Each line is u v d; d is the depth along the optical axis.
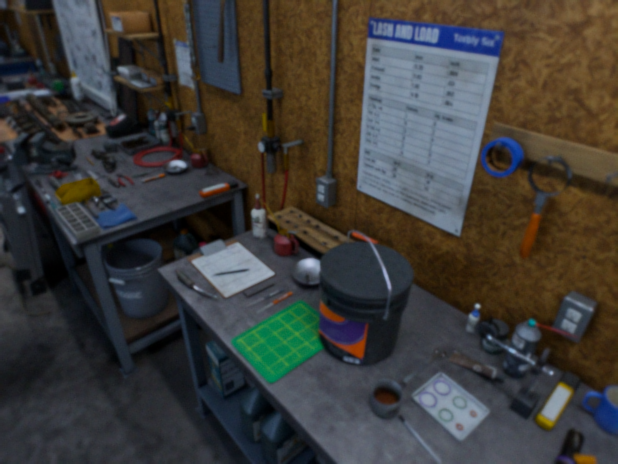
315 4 1.493
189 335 1.781
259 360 1.247
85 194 2.094
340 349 1.230
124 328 2.292
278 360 1.248
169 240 2.900
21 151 2.315
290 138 1.870
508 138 1.095
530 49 1.016
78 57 3.813
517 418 1.096
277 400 1.143
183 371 2.291
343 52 1.471
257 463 1.647
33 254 2.701
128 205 2.071
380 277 1.184
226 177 2.378
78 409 2.068
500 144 1.067
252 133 2.092
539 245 1.166
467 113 1.193
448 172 1.307
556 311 1.191
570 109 0.994
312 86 1.649
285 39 1.676
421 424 1.079
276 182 2.075
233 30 1.890
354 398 1.144
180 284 1.551
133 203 2.090
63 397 2.125
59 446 1.899
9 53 5.792
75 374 2.252
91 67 3.607
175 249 2.713
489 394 1.160
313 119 1.710
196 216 3.024
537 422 1.074
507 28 1.039
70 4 3.485
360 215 1.689
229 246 1.766
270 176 2.099
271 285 1.551
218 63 2.078
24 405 2.076
